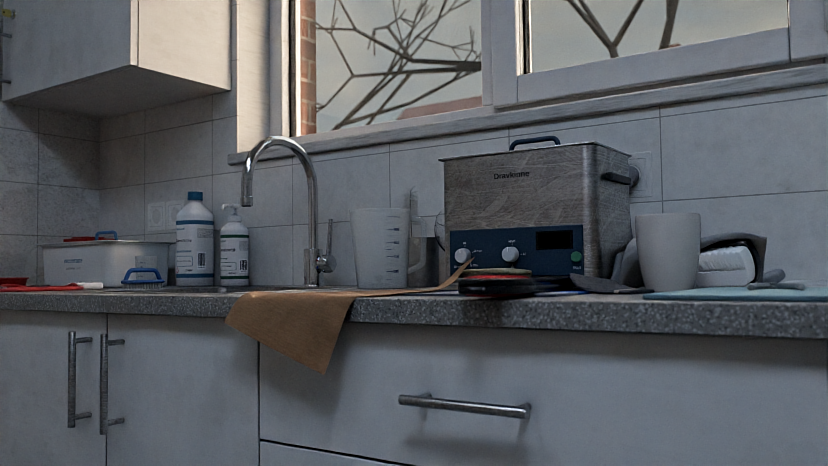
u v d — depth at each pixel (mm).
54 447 1299
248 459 1017
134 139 2166
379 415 890
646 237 931
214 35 1885
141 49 1703
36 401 1338
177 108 2056
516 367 787
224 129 1940
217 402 1058
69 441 1272
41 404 1328
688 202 1254
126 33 1693
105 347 1160
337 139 1697
